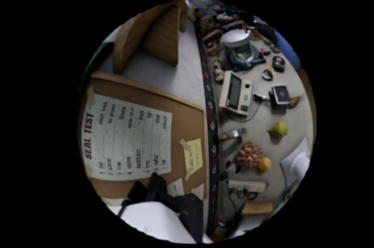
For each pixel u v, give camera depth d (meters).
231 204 0.249
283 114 0.180
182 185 0.140
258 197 0.167
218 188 0.317
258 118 0.269
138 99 0.104
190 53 0.298
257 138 0.263
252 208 0.131
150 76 0.132
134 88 0.097
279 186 0.110
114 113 0.068
